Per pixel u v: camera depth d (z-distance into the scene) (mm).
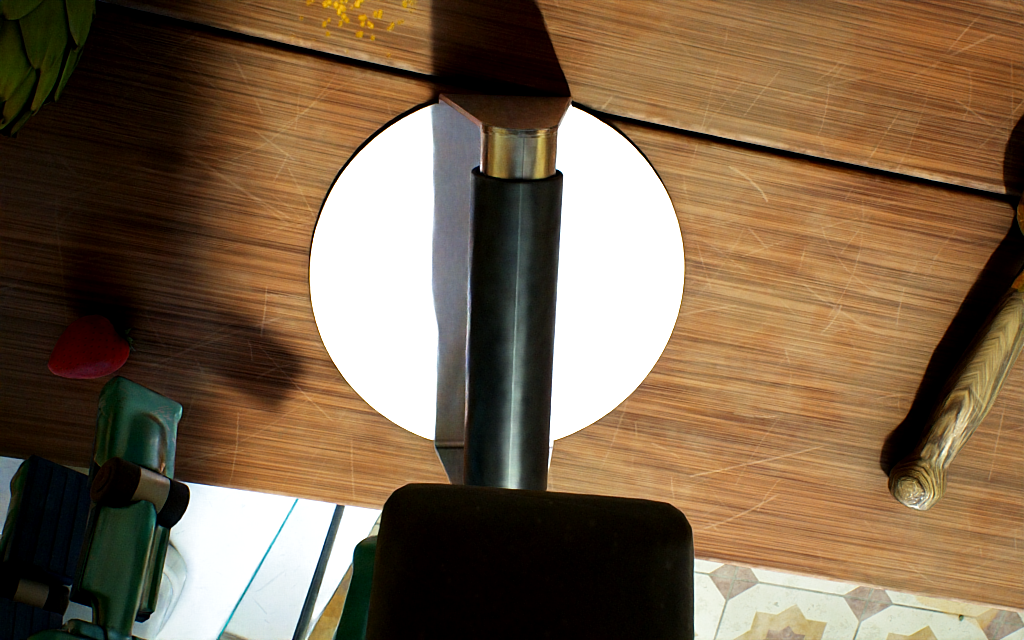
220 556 1156
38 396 429
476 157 409
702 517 472
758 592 1494
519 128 331
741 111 414
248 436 442
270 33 391
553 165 342
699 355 447
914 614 1526
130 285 417
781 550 481
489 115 353
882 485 474
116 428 340
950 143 425
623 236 424
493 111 362
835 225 432
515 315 349
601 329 437
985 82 418
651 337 440
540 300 350
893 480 459
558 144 410
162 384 432
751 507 473
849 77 413
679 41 403
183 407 436
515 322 350
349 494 455
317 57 396
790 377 453
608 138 411
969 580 494
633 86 407
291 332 429
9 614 339
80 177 402
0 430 433
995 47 414
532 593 75
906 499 454
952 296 447
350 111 402
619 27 400
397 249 419
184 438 440
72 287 416
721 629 1509
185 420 438
